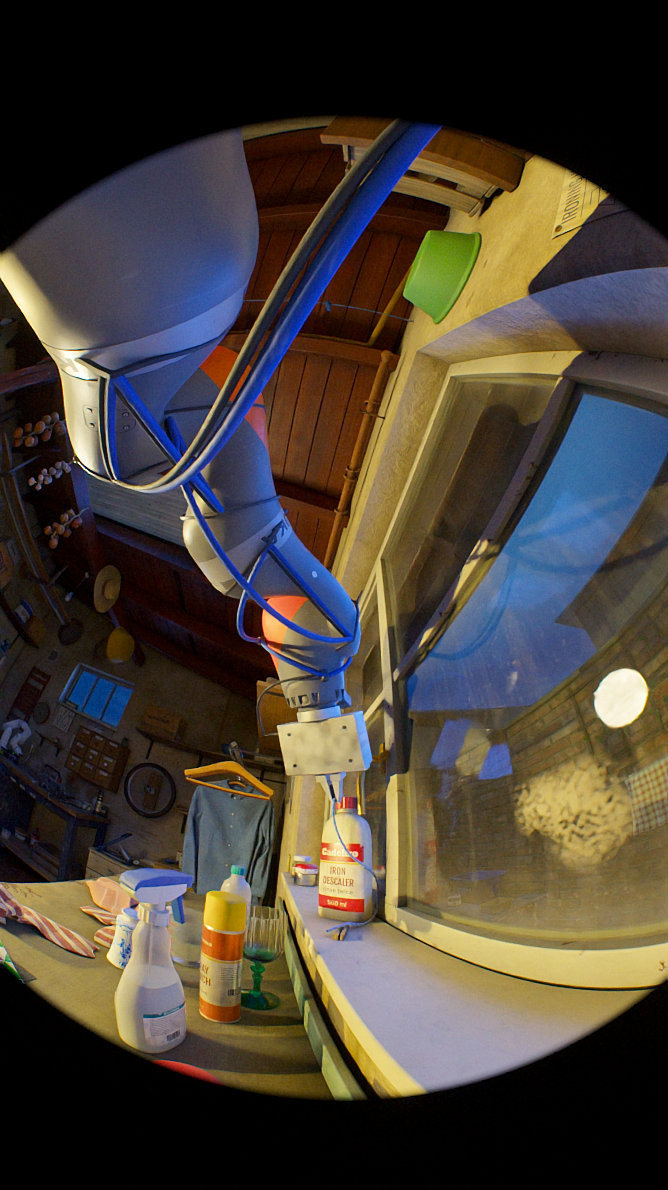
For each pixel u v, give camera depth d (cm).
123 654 197.3
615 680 101.9
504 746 177.0
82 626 250.0
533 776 139.0
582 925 39.0
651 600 84.5
